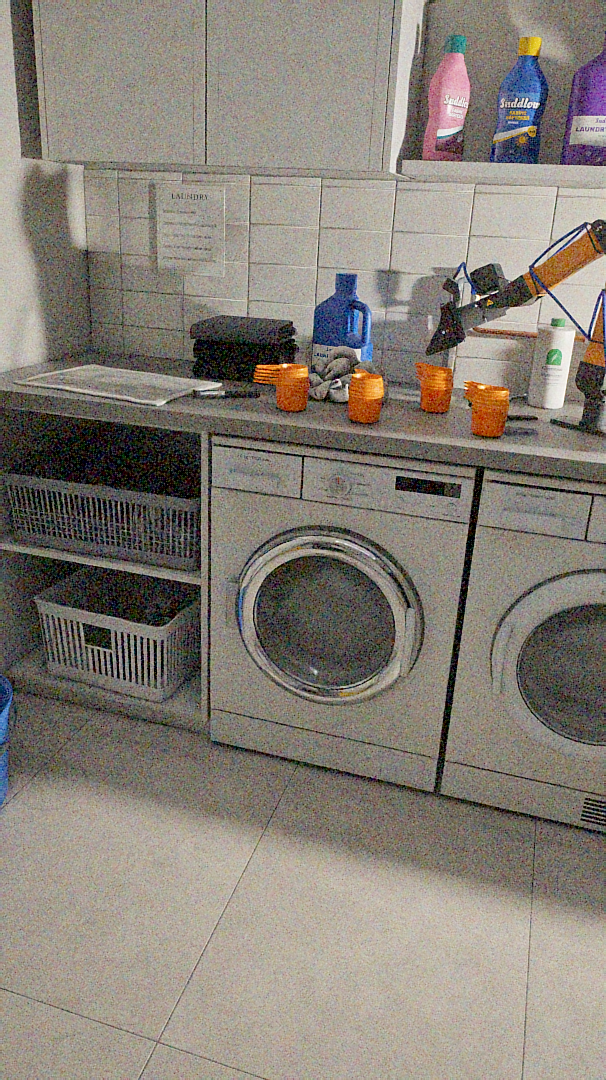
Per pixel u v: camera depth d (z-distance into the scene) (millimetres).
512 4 1880
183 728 2189
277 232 2214
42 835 1795
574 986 1501
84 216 2359
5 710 1793
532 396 2017
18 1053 1332
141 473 2475
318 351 2125
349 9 1717
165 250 2320
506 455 1606
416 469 1697
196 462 2516
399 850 1805
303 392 1819
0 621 2213
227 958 1521
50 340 2291
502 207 2028
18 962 1492
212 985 1467
